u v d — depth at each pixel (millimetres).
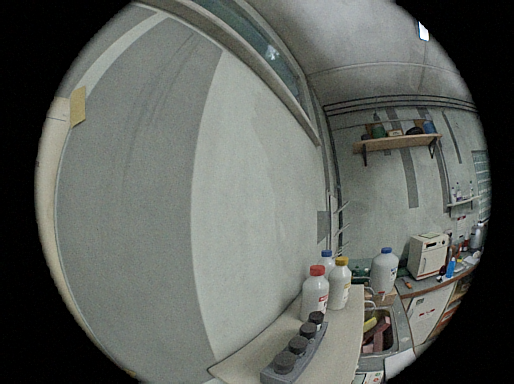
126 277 68
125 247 76
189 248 132
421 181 897
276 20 485
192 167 147
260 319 204
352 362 65
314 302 218
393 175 1124
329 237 814
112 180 74
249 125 243
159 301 86
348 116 1466
